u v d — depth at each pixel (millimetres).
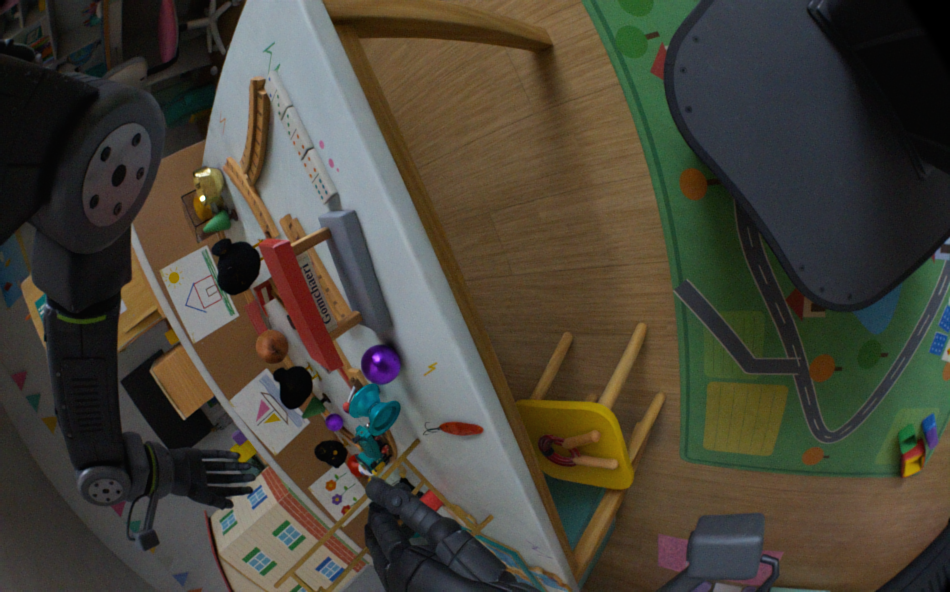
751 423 660
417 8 293
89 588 752
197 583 1802
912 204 108
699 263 595
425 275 265
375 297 310
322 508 938
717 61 232
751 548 59
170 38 808
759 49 185
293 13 178
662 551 1200
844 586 450
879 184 146
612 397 642
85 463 157
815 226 246
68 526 956
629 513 1216
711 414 742
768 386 588
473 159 827
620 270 740
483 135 766
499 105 691
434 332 295
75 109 57
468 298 372
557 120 633
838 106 147
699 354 695
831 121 166
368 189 245
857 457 415
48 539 656
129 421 1653
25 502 612
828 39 104
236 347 784
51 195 63
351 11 237
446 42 656
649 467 1005
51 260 95
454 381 319
